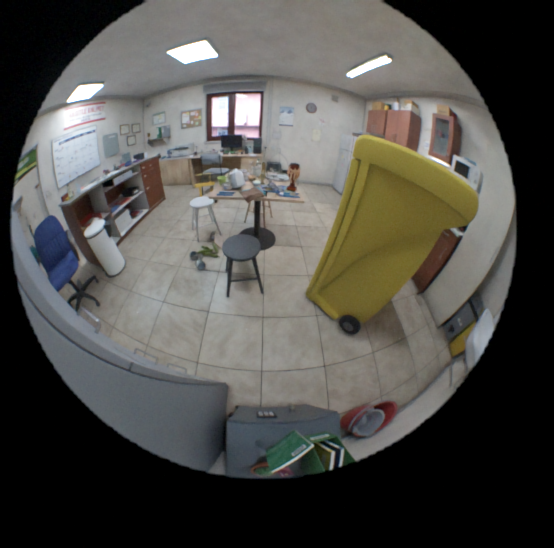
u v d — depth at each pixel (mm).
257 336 987
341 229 838
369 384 537
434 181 347
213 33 760
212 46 1054
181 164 3249
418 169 397
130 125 2445
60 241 574
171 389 156
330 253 953
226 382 660
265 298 1282
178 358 741
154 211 2436
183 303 1150
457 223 285
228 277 1173
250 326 1055
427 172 364
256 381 688
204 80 2461
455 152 690
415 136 1399
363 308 837
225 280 1416
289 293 1332
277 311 1178
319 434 152
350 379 626
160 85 2085
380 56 679
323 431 168
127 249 1580
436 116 735
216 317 1092
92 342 56
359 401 436
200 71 1932
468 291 403
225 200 2859
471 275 417
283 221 2343
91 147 1476
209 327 1009
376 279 731
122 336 712
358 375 636
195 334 938
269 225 2236
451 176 267
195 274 1437
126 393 54
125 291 1091
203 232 2017
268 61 1723
